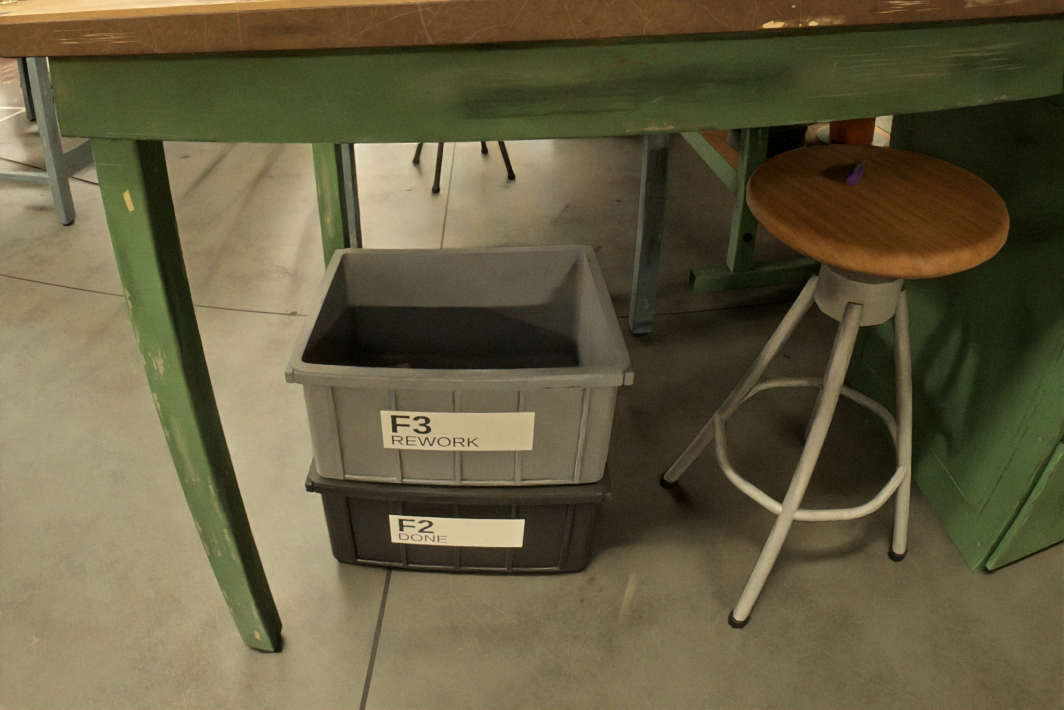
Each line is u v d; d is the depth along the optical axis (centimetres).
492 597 65.3
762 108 37.4
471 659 55.6
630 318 123.4
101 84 44.9
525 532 66.4
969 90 34.3
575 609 61.1
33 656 51.5
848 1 32.1
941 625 38.8
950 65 34.3
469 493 65.3
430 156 244.5
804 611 50.4
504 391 63.0
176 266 50.1
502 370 62.6
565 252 87.6
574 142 245.3
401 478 66.7
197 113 43.9
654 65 38.2
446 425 64.1
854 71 35.8
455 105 40.7
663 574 63.8
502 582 67.7
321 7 37.5
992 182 61.3
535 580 67.2
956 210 49.0
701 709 41.5
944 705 28.3
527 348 91.2
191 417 49.9
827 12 32.5
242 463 94.6
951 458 57.4
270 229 189.6
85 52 40.8
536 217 184.8
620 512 77.0
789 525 53.0
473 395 63.6
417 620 62.6
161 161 49.4
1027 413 45.2
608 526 74.7
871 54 35.4
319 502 85.7
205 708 48.2
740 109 37.6
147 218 46.6
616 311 132.0
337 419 66.9
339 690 51.9
